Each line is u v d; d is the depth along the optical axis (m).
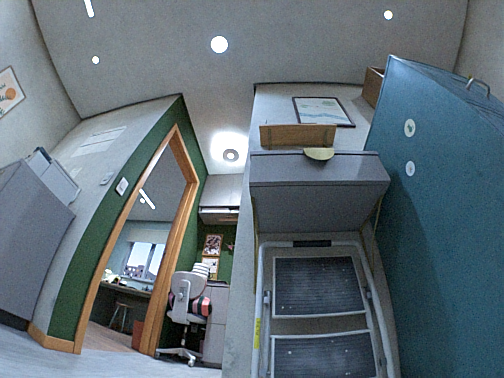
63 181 0.877
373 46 1.434
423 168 0.411
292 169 0.573
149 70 1.750
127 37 1.427
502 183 0.175
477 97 0.280
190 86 1.926
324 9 1.249
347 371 0.369
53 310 0.565
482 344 0.149
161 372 0.872
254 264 0.652
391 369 0.341
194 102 2.081
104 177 1.129
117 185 1.148
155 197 3.548
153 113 1.748
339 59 1.606
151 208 3.860
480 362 0.133
